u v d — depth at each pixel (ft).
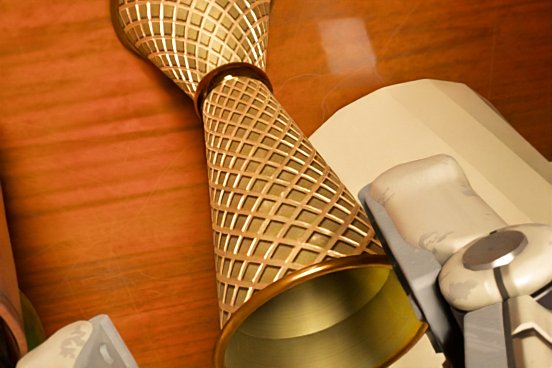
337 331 0.684
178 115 0.947
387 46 0.963
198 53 0.758
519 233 0.291
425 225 0.336
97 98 0.901
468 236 0.316
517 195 0.859
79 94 0.892
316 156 0.674
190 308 1.186
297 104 0.985
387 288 0.665
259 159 0.658
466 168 0.888
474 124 0.950
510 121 1.106
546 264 0.275
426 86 0.997
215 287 1.170
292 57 0.936
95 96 0.899
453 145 0.915
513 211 0.838
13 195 0.960
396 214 0.363
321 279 0.704
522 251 0.283
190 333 1.225
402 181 0.385
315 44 0.933
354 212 0.625
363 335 0.676
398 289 0.654
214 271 1.146
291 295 0.701
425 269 0.311
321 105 0.996
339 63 0.960
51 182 0.962
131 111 0.925
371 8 0.920
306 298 0.700
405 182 0.383
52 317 1.119
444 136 0.927
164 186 1.015
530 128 1.126
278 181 0.636
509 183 0.874
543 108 1.106
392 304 0.662
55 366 0.385
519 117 1.105
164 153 0.979
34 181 0.954
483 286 0.277
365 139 0.955
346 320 0.685
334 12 0.910
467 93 1.012
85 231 1.029
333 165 0.968
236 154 0.672
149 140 0.960
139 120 0.937
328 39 0.933
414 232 0.336
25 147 0.919
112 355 0.408
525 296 0.266
